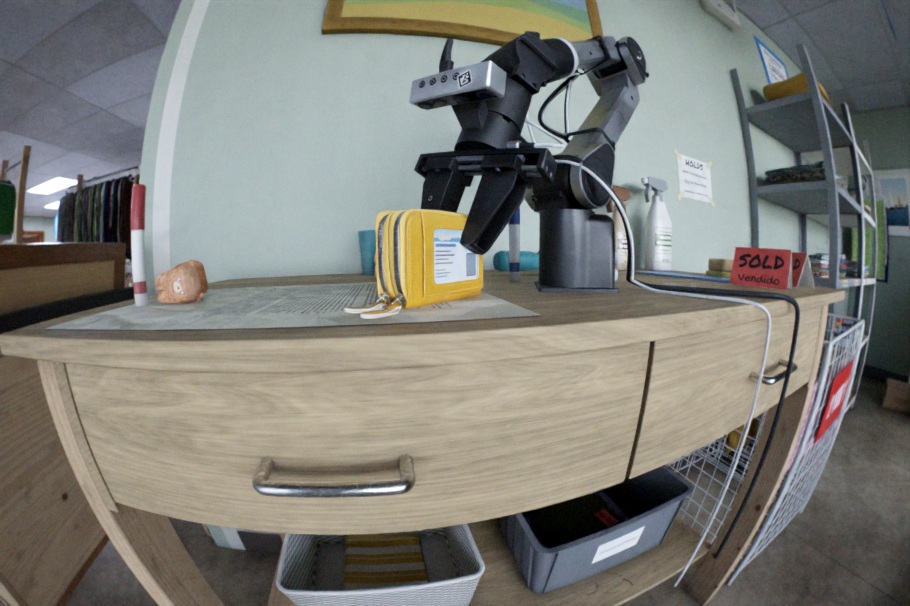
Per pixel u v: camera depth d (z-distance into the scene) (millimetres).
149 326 169
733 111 951
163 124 571
